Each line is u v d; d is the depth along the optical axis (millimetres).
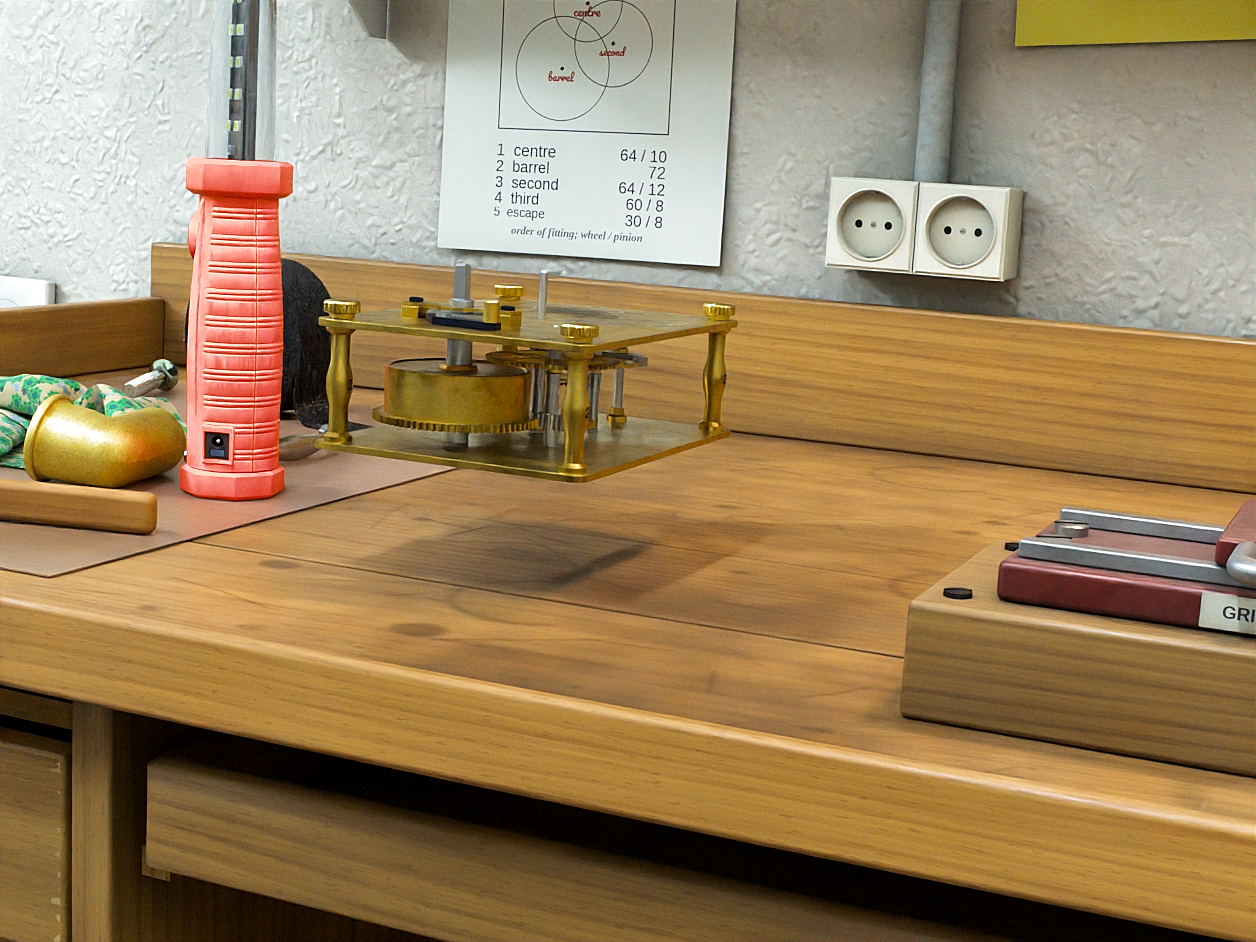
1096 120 1137
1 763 759
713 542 882
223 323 891
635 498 981
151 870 760
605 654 676
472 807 805
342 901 697
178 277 1390
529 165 1290
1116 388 1128
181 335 1396
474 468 728
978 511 1001
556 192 1284
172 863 727
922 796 571
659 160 1251
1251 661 571
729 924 634
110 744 735
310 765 816
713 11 1224
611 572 807
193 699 677
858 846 582
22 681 709
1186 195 1122
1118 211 1139
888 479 1085
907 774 573
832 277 1217
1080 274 1153
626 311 856
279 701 662
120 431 905
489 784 632
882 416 1188
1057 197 1153
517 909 667
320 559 800
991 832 564
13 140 1468
